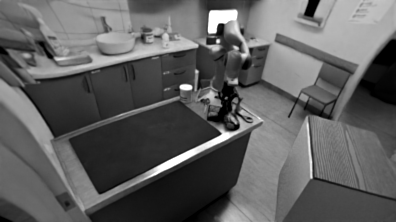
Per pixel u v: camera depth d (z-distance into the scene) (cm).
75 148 115.1
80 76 187.8
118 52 203.8
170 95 273.8
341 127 173.7
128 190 101.8
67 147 115.8
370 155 151.5
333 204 141.6
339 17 258.6
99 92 210.1
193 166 133.9
